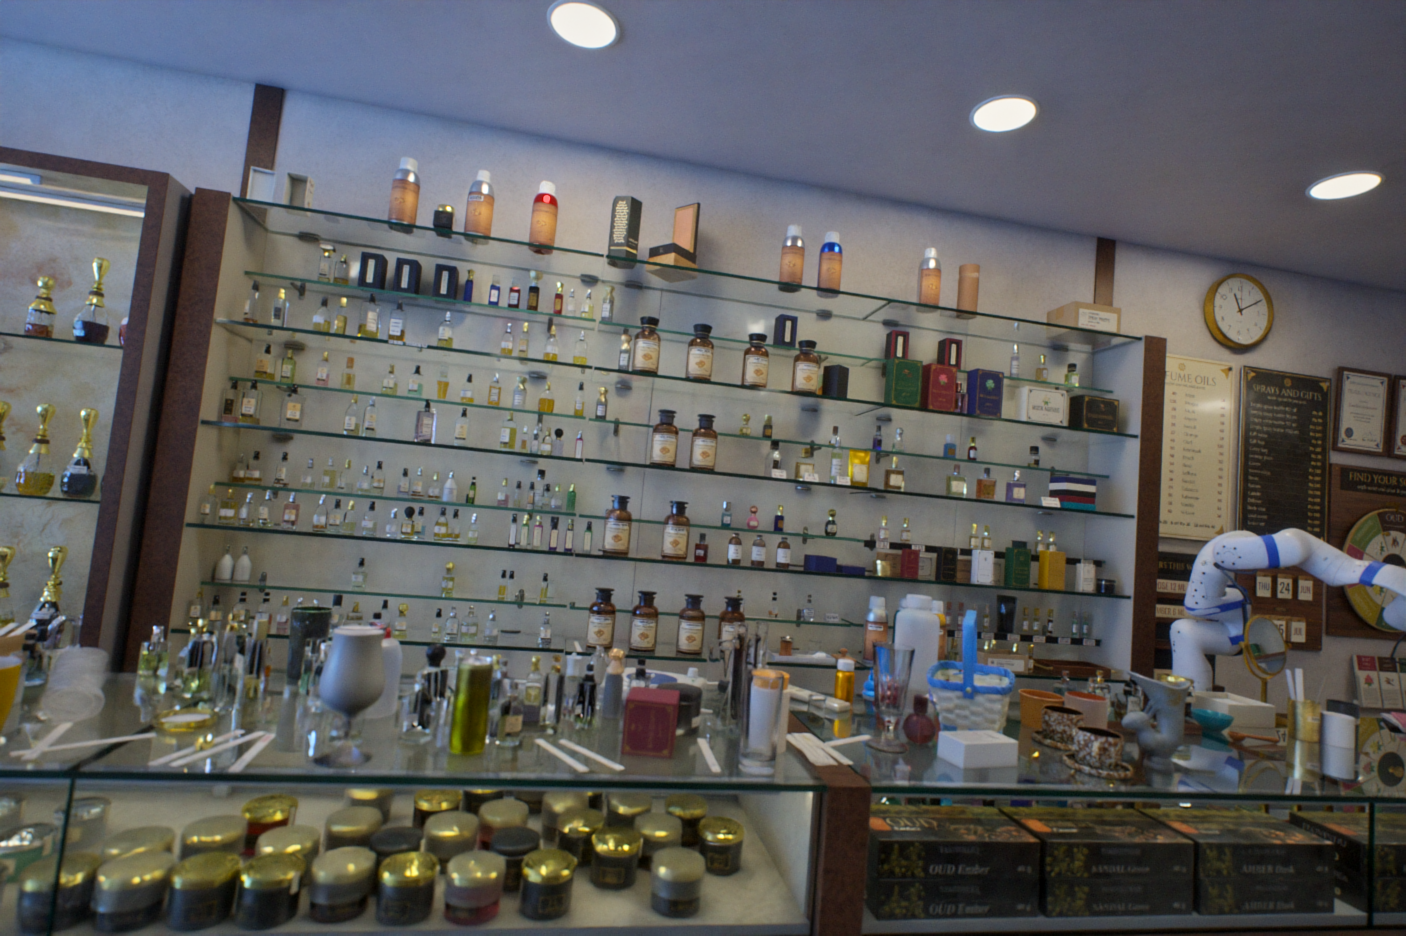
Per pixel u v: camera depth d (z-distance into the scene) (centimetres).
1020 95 204.0
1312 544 179.8
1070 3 168.5
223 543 223.7
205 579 214.7
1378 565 170.2
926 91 206.4
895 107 215.4
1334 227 265.9
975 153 236.9
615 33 192.4
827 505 262.7
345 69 221.4
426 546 235.5
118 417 191.9
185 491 199.3
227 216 205.5
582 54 203.5
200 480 205.8
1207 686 200.0
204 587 214.6
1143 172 239.5
